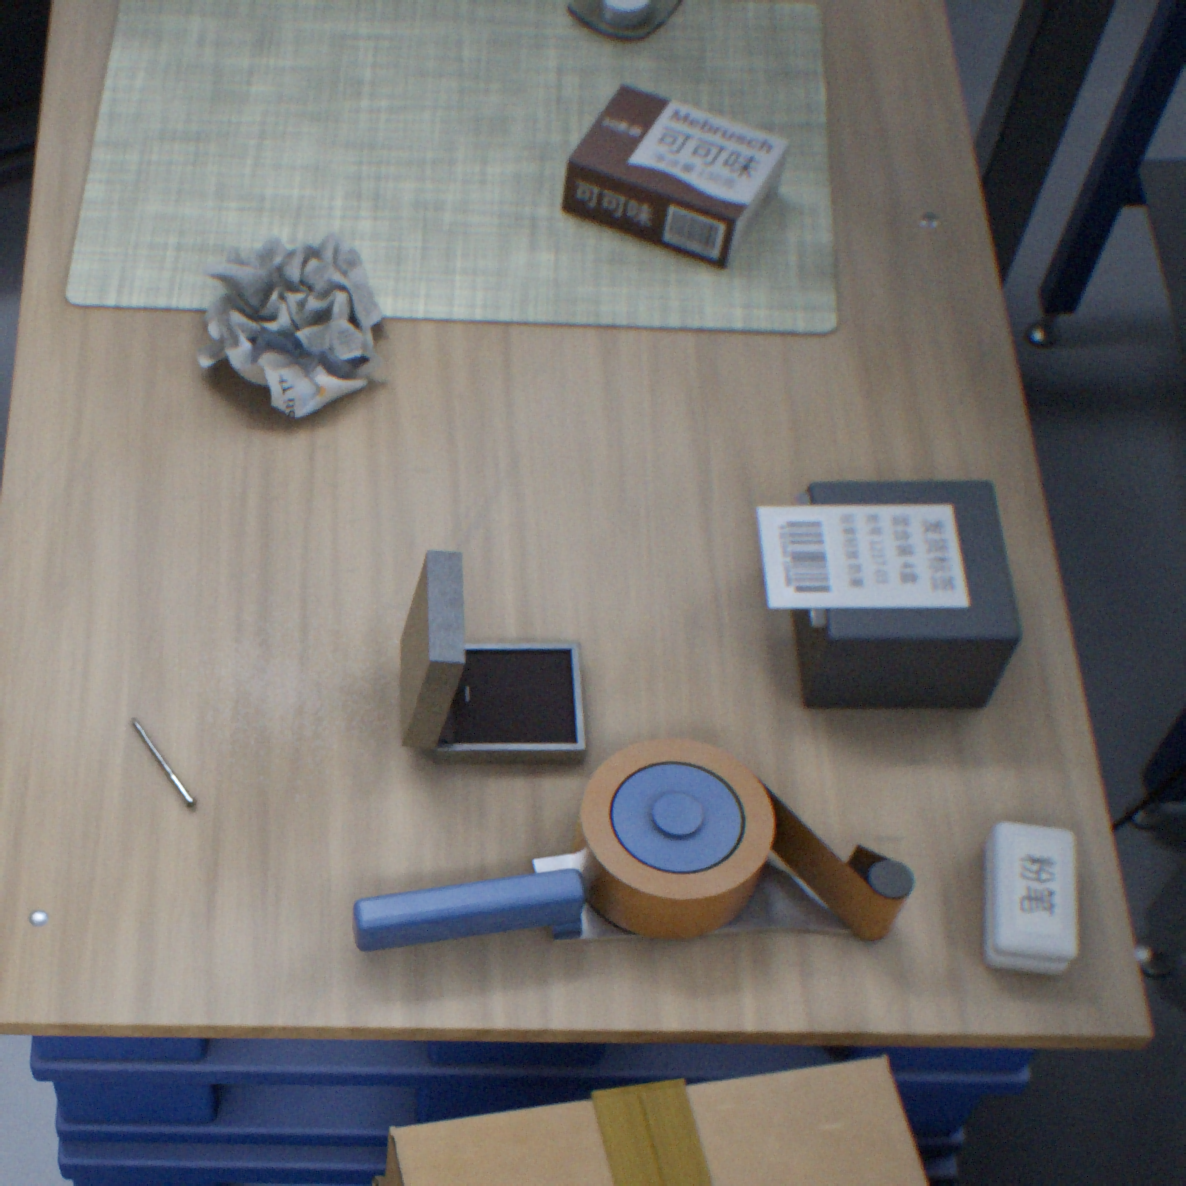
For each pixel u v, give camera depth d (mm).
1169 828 2026
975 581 1212
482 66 1553
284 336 1400
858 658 1216
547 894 1163
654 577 1320
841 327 1411
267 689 1297
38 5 2227
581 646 1298
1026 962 1160
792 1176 1035
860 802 1232
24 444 1406
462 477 1369
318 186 1503
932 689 1240
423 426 1392
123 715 1294
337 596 1329
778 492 1347
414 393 1406
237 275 1415
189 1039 1292
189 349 1438
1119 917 1185
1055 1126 1886
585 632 1303
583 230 1466
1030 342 2332
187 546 1355
